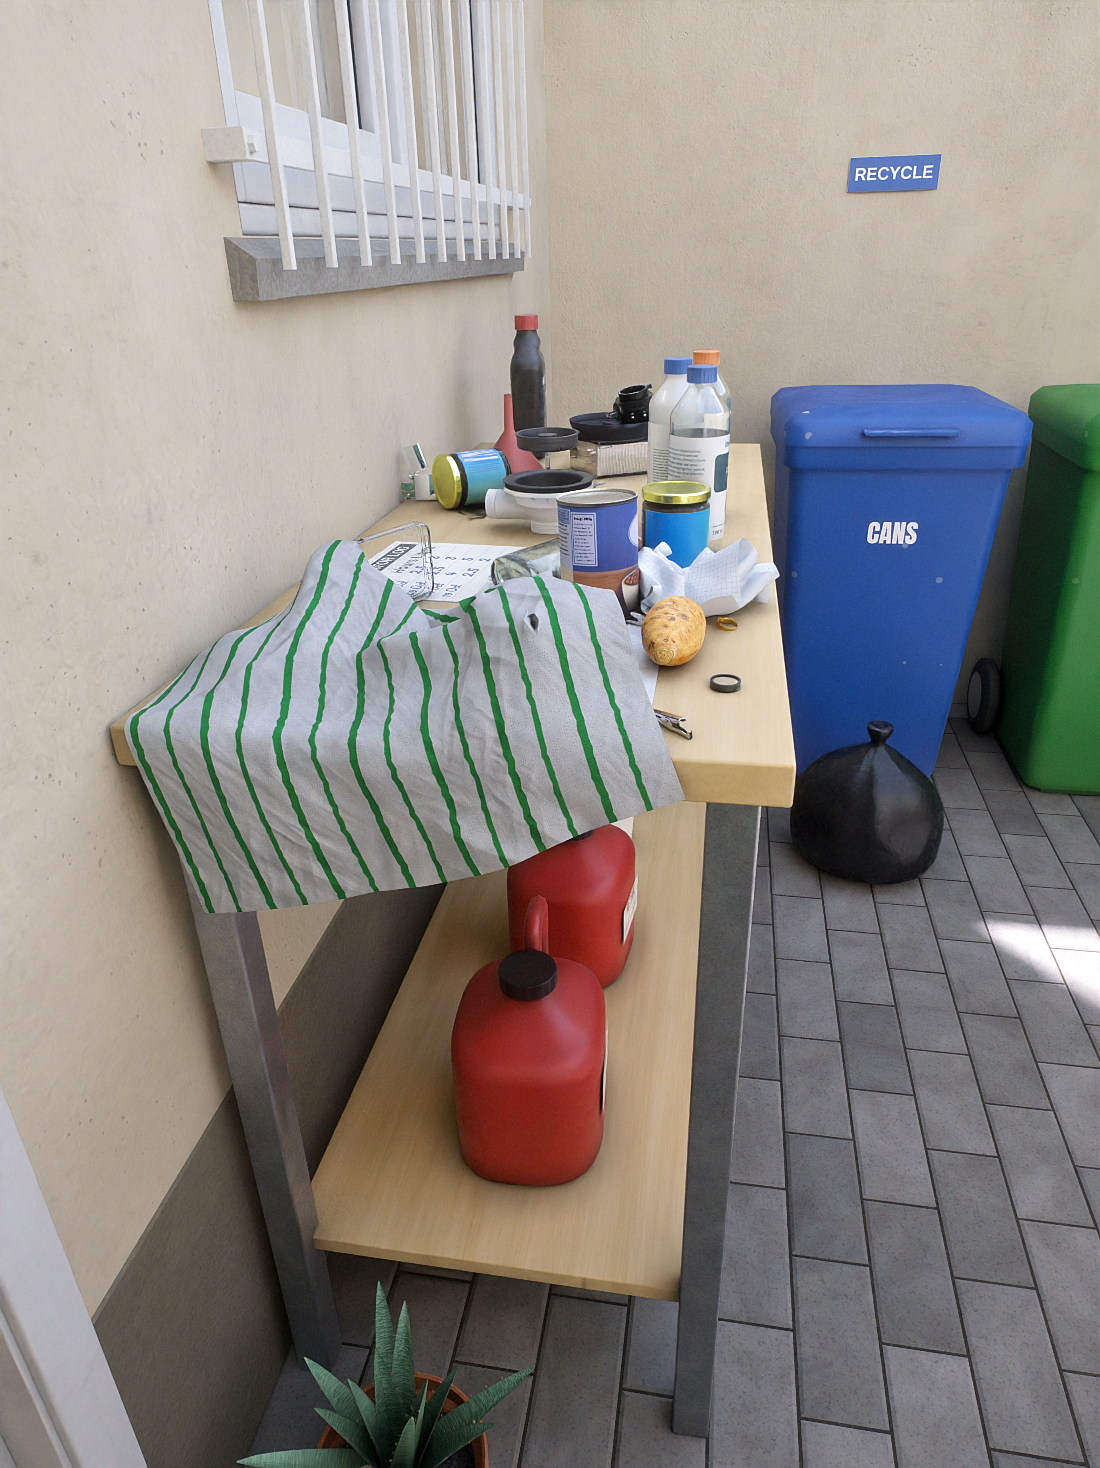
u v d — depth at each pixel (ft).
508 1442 3.528
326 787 2.398
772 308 7.851
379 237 4.310
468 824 2.362
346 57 3.362
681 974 4.699
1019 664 7.683
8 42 2.023
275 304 3.263
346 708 2.488
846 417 6.311
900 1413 3.583
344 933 4.192
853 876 6.404
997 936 6.021
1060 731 7.204
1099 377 7.677
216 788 2.438
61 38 2.178
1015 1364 3.729
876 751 6.356
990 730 8.557
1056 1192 4.397
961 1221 4.278
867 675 7.232
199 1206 3.070
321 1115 4.045
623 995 4.577
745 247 7.689
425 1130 3.900
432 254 4.613
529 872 4.461
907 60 6.985
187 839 2.556
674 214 7.670
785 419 6.521
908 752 7.519
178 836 2.558
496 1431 3.562
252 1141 3.198
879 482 6.499
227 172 2.912
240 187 3.079
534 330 5.286
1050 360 7.682
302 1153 3.353
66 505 2.280
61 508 2.263
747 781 2.218
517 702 2.279
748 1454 3.475
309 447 3.590
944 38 6.894
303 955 3.791
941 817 6.385
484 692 2.290
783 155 7.371
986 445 6.226
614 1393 3.672
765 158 7.399
